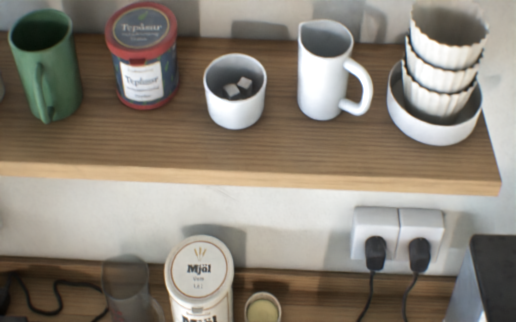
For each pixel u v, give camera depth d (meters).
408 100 0.803
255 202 1.138
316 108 0.802
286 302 1.248
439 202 1.118
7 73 0.872
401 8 0.886
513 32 0.901
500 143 1.029
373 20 0.900
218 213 1.160
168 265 1.108
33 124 0.809
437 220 1.111
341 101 0.802
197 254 1.124
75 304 1.242
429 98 0.765
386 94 0.849
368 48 0.912
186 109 0.828
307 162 0.770
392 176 0.757
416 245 1.110
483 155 0.780
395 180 0.757
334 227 1.170
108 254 1.247
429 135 0.777
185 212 1.163
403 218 1.113
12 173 0.779
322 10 0.894
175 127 0.807
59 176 0.778
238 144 0.789
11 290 1.260
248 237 1.197
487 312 0.842
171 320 1.221
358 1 0.883
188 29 0.923
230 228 1.184
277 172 0.760
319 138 0.796
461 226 1.153
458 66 0.737
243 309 1.238
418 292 1.251
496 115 0.994
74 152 0.778
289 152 0.781
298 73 0.802
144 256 1.246
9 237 1.230
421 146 0.789
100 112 0.824
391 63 0.891
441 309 1.240
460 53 0.720
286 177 0.762
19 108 0.828
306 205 1.137
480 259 0.892
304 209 1.144
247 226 1.178
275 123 0.813
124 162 0.768
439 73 0.741
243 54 0.829
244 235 1.194
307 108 0.810
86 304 1.242
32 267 1.258
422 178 0.755
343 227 1.169
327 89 0.781
